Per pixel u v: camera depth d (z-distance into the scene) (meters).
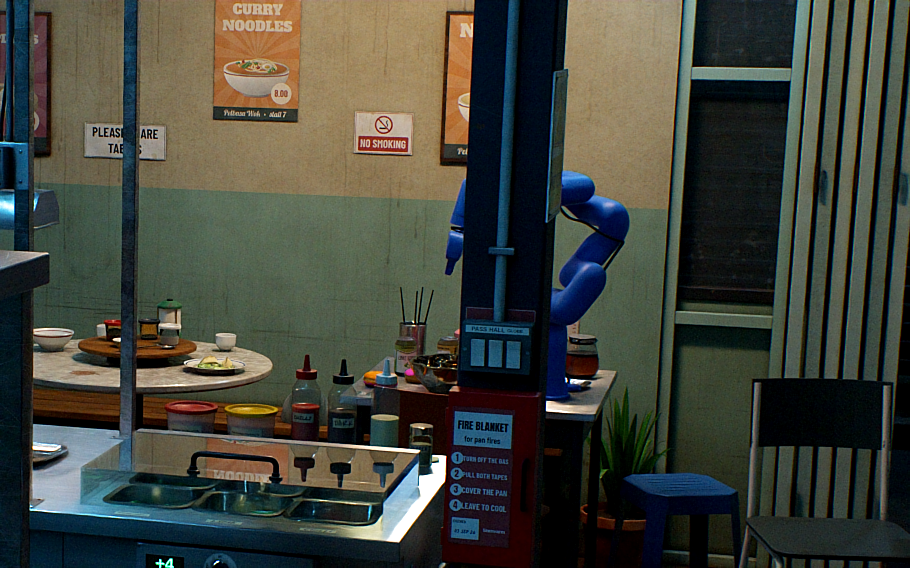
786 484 6.526
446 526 3.554
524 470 3.467
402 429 5.588
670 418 6.988
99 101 7.286
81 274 7.411
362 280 7.130
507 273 3.506
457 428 3.520
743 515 6.975
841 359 6.708
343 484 4.141
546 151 3.455
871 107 6.277
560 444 5.782
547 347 3.617
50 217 4.178
